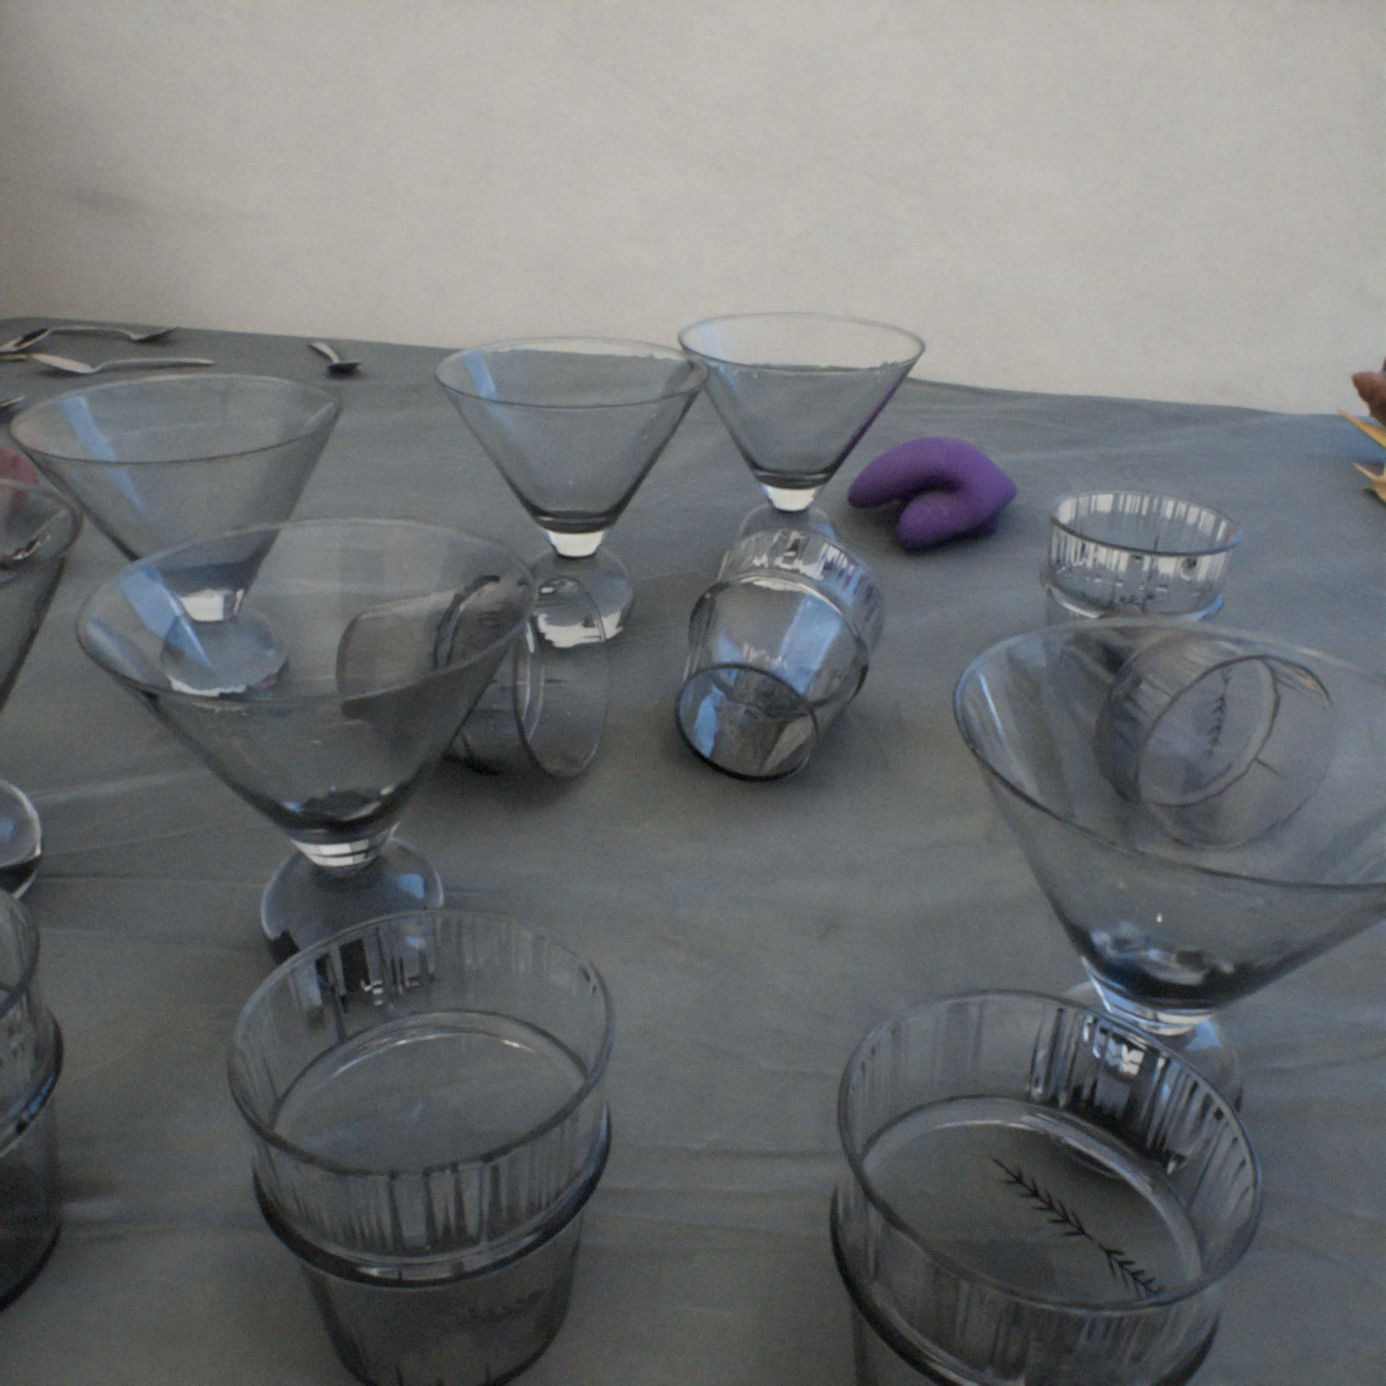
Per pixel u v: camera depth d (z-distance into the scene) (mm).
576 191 1250
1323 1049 434
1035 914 492
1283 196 1129
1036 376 1241
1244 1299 350
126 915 482
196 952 465
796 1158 388
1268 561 821
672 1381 325
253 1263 352
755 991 454
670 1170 383
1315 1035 439
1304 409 1205
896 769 587
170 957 462
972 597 752
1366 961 471
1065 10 1098
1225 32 1082
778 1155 389
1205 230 1153
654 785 570
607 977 458
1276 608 752
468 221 1284
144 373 1151
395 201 1290
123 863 510
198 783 563
